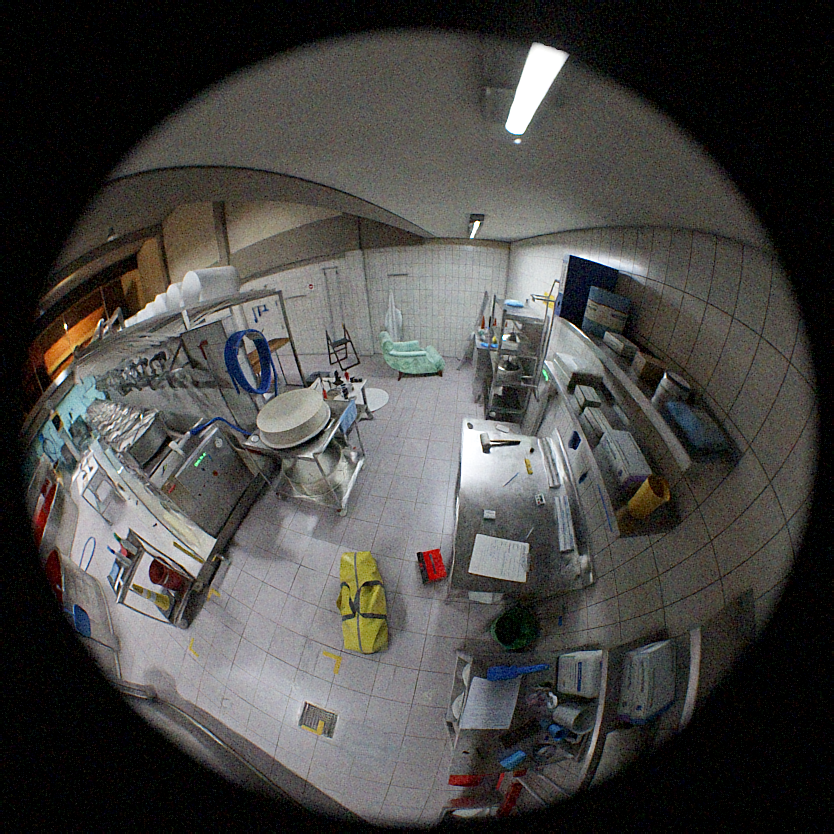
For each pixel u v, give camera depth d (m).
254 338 1.757
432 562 1.638
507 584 0.904
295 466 2.301
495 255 3.269
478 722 0.415
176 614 0.924
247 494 2.133
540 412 1.854
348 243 3.363
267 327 4.886
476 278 3.617
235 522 1.923
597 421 0.764
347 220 3.060
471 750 0.298
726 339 0.233
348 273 3.769
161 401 2.464
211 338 1.537
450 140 0.274
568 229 1.078
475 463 1.478
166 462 1.301
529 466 1.414
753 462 0.155
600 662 0.383
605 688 0.229
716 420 0.304
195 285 2.152
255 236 3.318
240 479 2.054
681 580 0.308
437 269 3.633
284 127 0.132
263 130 0.116
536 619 1.190
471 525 1.158
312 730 0.610
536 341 2.121
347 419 1.839
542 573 0.919
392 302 4.102
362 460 2.484
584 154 0.188
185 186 0.143
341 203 0.768
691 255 0.266
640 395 0.452
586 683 0.348
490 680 0.545
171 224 2.554
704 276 0.247
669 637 0.232
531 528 1.113
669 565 0.385
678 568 0.341
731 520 0.197
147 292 4.051
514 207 0.859
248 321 4.812
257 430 1.823
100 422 1.400
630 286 0.663
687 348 0.410
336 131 0.199
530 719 0.379
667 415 0.373
